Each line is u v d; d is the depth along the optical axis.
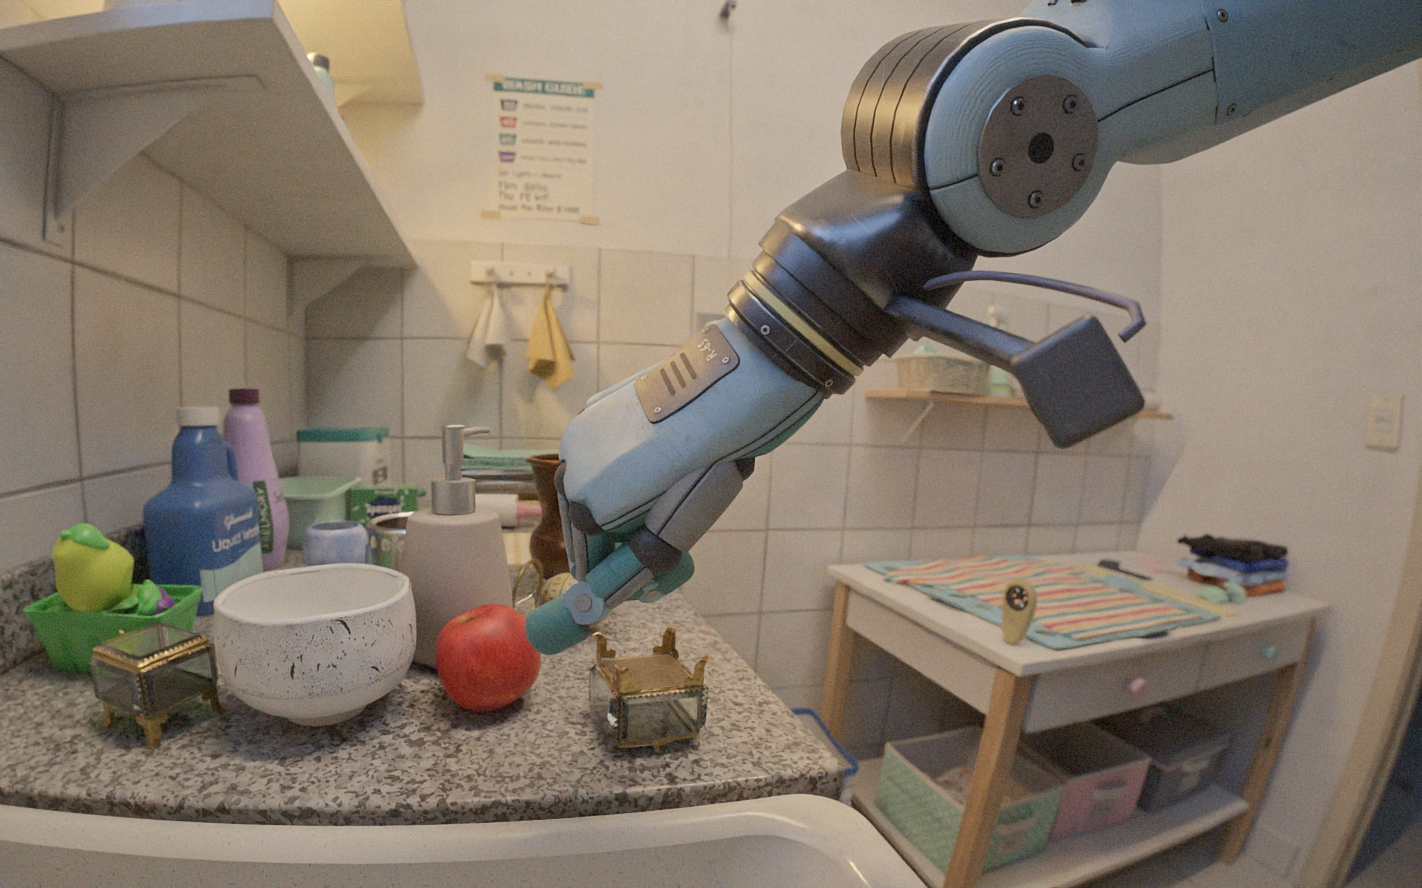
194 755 0.291
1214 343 1.276
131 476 0.556
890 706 1.477
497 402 1.198
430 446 1.192
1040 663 0.789
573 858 0.253
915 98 0.150
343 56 0.884
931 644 1.027
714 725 0.354
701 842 0.262
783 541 1.346
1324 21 0.108
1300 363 1.050
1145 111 0.136
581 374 1.214
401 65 0.928
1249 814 1.057
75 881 0.219
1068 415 0.122
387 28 0.815
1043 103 0.135
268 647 0.289
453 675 0.342
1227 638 0.901
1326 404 0.994
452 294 1.149
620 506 0.220
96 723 0.308
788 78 1.177
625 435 0.224
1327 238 0.941
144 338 0.570
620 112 1.140
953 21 1.206
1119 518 1.515
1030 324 1.361
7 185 0.349
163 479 0.620
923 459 1.371
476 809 0.276
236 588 0.347
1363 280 0.874
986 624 0.948
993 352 0.143
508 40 1.081
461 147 1.107
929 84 0.144
